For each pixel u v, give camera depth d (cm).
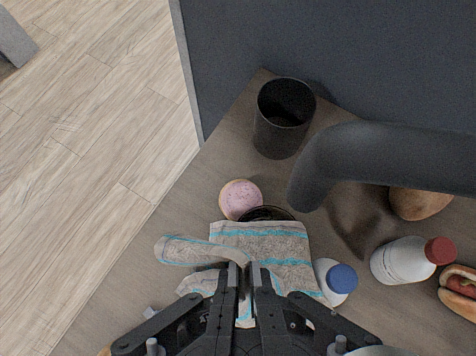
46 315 122.1
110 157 147.6
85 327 40.4
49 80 163.4
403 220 46.4
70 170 144.9
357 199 47.5
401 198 42.9
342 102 52.7
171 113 156.9
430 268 34.3
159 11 182.2
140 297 42.0
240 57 57.9
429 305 42.1
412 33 36.1
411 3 33.4
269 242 35.4
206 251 22.9
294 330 17.9
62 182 142.7
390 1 34.5
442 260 31.1
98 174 144.4
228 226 36.8
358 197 47.6
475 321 38.8
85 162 146.5
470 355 40.1
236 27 52.1
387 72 42.8
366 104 50.0
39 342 118.6
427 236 45.6
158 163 146.9
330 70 48.5
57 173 144.3
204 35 58.4
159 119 155.5
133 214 137.9
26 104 157.8
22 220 135.9
